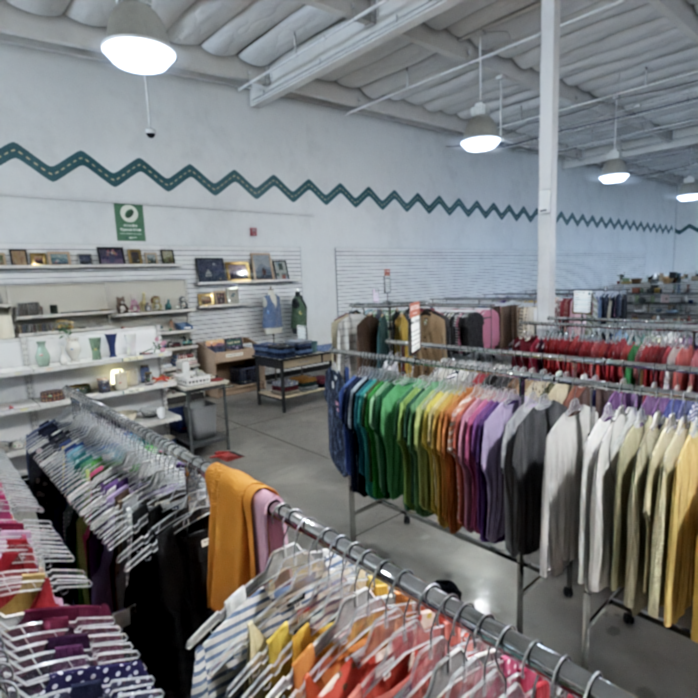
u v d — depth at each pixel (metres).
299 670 0.790
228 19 6.565
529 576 3.010
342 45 6.814
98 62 7.035
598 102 10.678
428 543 3.425
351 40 6.678
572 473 2.124
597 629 2.546
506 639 0.623
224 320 8.619
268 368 9.292
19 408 4.214
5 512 1.437
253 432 6.107
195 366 7.936
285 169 9.219
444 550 3.330
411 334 2.607
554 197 4.999
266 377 9.297
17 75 6.429
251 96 8.586
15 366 4.497
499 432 2.243
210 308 8.430
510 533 2.192
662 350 3.628
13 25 5.841
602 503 1.845
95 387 4.956
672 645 2.419
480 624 0.652
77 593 1.757
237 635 0.920
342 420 2.881
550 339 4.279
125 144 7.356
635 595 1.779
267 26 6.824
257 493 1.056
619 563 1.821
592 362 2.530
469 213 13.058
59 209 6.860
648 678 2.231
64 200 6.891
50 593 1.048
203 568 1.285
